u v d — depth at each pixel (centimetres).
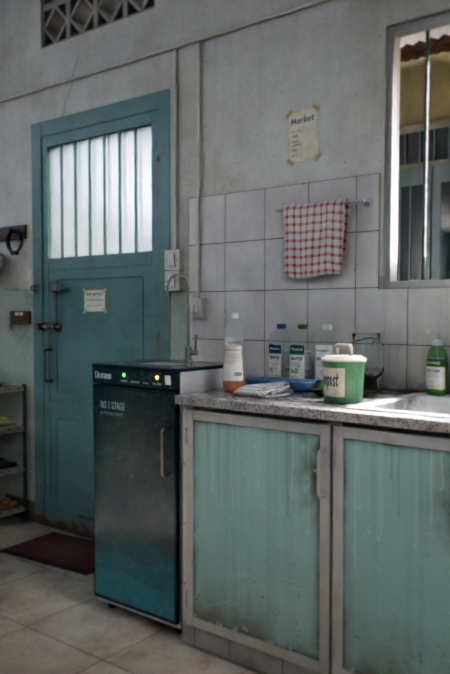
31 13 366.6
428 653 183.3
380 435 189.0
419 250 522.1
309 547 204.5
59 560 316.6
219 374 255.8
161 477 243.4
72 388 357.4
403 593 187.0
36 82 366.1
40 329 370.5
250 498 217.0
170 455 240.5
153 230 318.7
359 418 190.9
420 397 227.2
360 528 194.1
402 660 187.8
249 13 282.2
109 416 258.7
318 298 265.7
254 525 216.4
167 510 242.1
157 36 313.1
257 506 215.5
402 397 224.2
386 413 190.2
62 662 226.6
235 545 221.2
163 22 310.6
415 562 184.6
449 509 178.5
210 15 294.3
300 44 268.1
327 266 254.3
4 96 383.3
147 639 242.2
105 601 266.2
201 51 297.9
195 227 302.0
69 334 357.4
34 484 378.3
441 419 179.6
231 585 222.8
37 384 373.5
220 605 225.8
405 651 187.2
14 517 386.7
